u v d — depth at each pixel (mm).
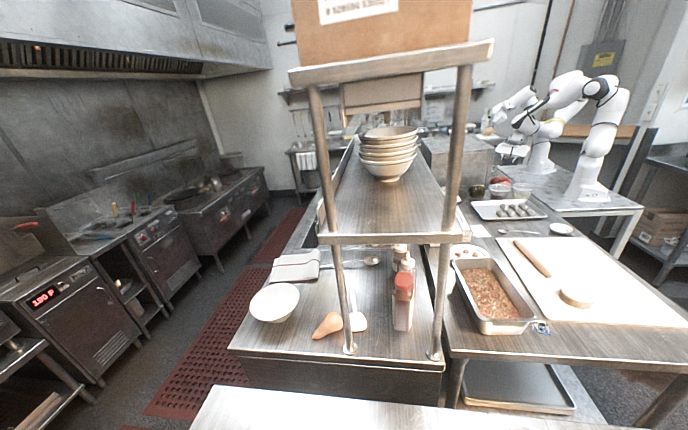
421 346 828
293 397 776
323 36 460
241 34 2753
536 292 948
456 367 893
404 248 1008
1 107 1846
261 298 1026
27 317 1386
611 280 955
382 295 1045
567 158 3120
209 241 2535
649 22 2869
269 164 4430
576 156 3054
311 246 1639
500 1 2970
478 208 1587
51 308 1481
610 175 2916
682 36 1682
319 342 887
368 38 449
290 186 4579
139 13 1589
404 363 795
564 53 3111
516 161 3271
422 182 820
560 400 1155
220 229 2702
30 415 1459
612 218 2259
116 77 2474
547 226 1332
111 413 1642
